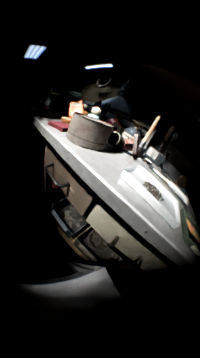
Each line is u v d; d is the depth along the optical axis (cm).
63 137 20.9
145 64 21.0
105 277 10.2
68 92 60.2
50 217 71.4
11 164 99.2
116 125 46.6
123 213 13.4
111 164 19.9
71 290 6.5
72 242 63.6
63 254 60.6
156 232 10.6
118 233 19.7
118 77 52.5
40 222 72.9
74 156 16.6
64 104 42.5
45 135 22.7
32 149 56.6
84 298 5.7
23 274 26.7
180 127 43.8
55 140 19.6
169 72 16.6
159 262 14.1
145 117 57.8
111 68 41.6
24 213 69.3
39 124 24.6
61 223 52.9
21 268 21.1
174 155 56.0
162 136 55.4
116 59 29.7
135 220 12.4
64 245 67.7
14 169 97.2
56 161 27.6
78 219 73.7
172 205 17.9
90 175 15.4
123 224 18.0
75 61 64.7
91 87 73.1
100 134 19.2
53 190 67.8
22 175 98.9
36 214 76.4
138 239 16.6
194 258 7.0
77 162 16.5
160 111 48.6
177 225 11.2
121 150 33.9
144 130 53.5
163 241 10.1
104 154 22.7
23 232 56.1
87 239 66.7
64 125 26.0
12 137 145.3
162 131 54.0
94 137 19.2
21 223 60.6
